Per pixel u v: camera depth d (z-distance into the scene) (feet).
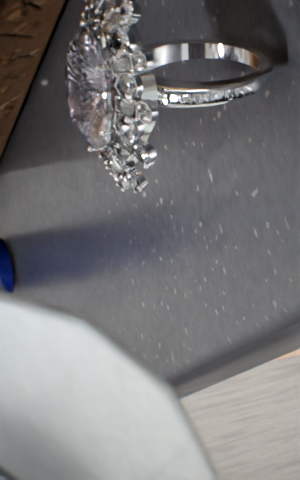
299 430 3.918
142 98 0.574
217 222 0.738
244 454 3.844
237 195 0.700
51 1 0.920
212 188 0.735
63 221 1.091
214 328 0.778
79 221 1.039
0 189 1.325
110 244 0.964
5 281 1.326
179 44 0.631
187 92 0.573
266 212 0.666
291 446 3.897
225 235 0.729
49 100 1.056
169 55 0.631
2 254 1.325
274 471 3.860
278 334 0.697
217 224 0.738
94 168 0.965
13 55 0.990
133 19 0.556
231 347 0.762
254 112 0.656
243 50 0.626
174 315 0.848
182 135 0.765
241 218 0.701
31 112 1.126
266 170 0.655
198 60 0.716
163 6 0.753
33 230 1.212
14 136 1.211
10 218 1.305
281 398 3.925
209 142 0.725
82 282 1.069
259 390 3.909
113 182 0.924
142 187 0.590
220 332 0.769
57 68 1.012
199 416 3.829
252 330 0.721
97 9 0.571
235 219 0.710
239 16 0.650
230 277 0.735
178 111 0.764
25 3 0.900
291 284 0.653
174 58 0.633
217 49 0.634
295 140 0.615
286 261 0.654
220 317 0.764
